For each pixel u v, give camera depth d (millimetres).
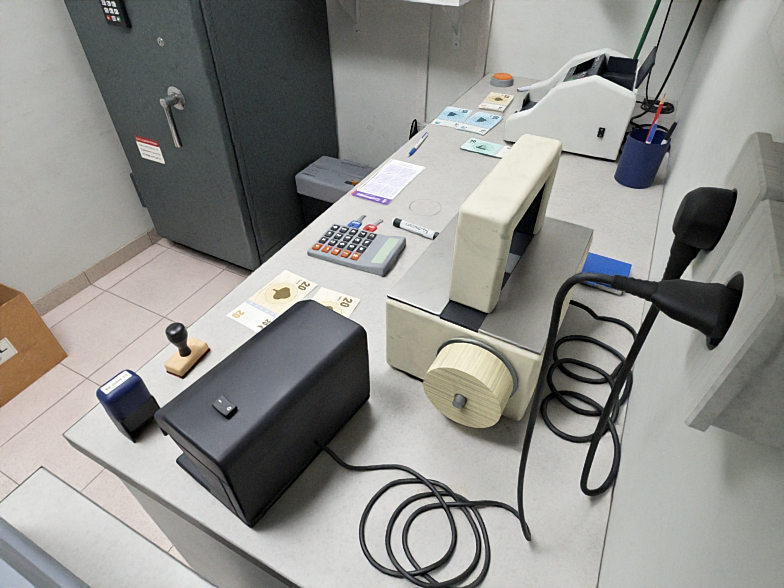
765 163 248
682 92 1380
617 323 700
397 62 1746
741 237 233
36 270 1724
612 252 834
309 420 478
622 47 1395
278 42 1566
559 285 558
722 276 242
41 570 186
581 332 686
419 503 497
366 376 552
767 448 229
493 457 537
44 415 1458
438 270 578
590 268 774
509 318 515
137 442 550
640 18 1335
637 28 1351
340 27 1768
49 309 1802
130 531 341
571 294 627
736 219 252
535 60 1525
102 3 1353
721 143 584
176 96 1450
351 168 1881
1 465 1333
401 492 506
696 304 218
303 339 491
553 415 579
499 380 487
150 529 1204
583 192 994
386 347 604
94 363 1615
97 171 1812
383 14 1664
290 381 450
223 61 1390
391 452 541
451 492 496
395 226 894
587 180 1034
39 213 1672
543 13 1437
